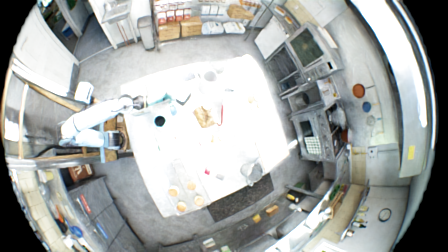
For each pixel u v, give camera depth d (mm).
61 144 229
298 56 1543
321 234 890
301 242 908
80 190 598
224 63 1006
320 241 780
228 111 934
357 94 1155
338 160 1327
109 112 361
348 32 913
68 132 250
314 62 1269
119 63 1540
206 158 827
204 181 794
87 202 611
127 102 397
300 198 2013
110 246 483
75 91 1171
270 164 931
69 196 406
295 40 1534
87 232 347
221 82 963
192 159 802
